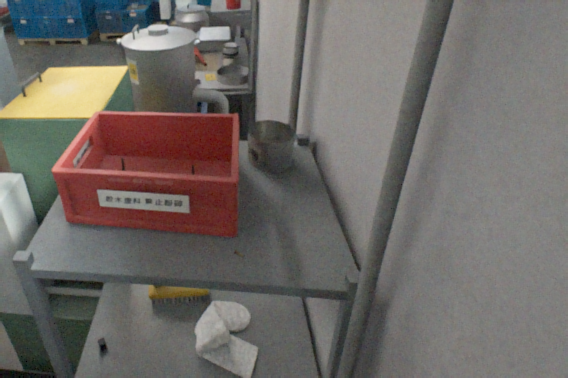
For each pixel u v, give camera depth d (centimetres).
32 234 122.7
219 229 56.8
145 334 83.8
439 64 33.3
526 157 23.8
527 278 23.5
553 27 21.7
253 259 53.7
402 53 39.9
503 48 25.7
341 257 53.1
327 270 51.3
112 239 59.0
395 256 42.2
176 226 58.0
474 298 28.8
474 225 28.9
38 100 116.9
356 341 46.6
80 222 61.7
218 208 55.2
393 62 42.0
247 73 221.8
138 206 57.3
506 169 25.5
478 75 28.3
